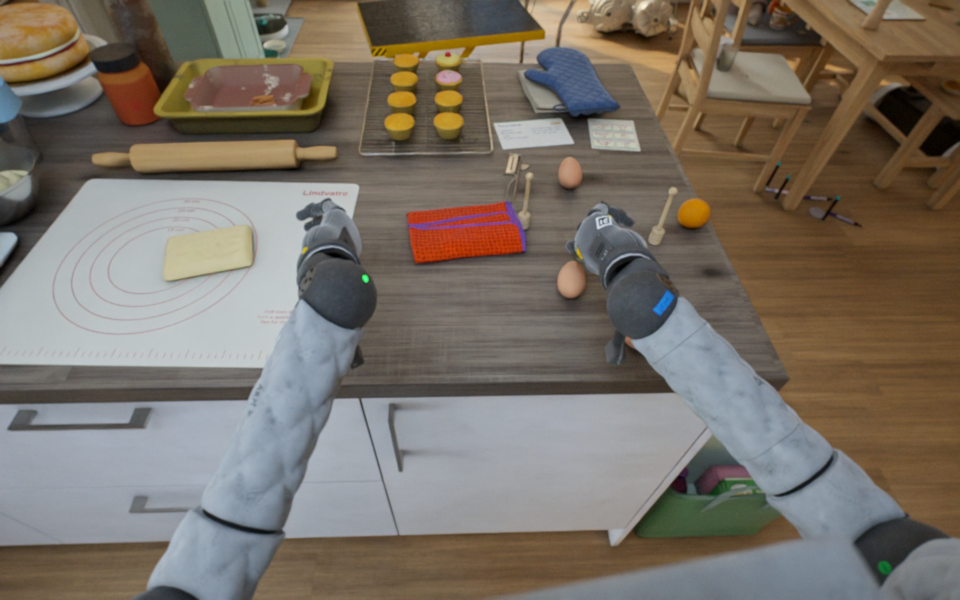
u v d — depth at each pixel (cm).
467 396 70.6
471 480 100.2
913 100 265.3
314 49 332.6
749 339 73.7
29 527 113.3
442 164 100.1
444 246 82.4
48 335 71.6
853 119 199.0
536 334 73.5
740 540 140.9
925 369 179.0
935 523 144.9
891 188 247.0
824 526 41.8
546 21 369.3
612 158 102.5
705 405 47.1
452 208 90.0
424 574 133.9
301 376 43.1
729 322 75.6
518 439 86.8
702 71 203.8
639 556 137.7
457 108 108.0
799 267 210.7
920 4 203.6
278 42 330.9
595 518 120.5
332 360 44.5
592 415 81.0
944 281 207.0
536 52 336.1
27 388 66.2
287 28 345.4
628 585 14.5
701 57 229.4
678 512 124.9
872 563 39.2
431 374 68.8
